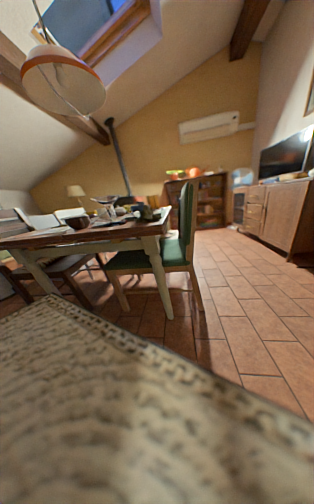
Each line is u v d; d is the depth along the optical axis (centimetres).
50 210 326.4
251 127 215.1
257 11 137.5
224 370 57.9
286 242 119.4
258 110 204.5
